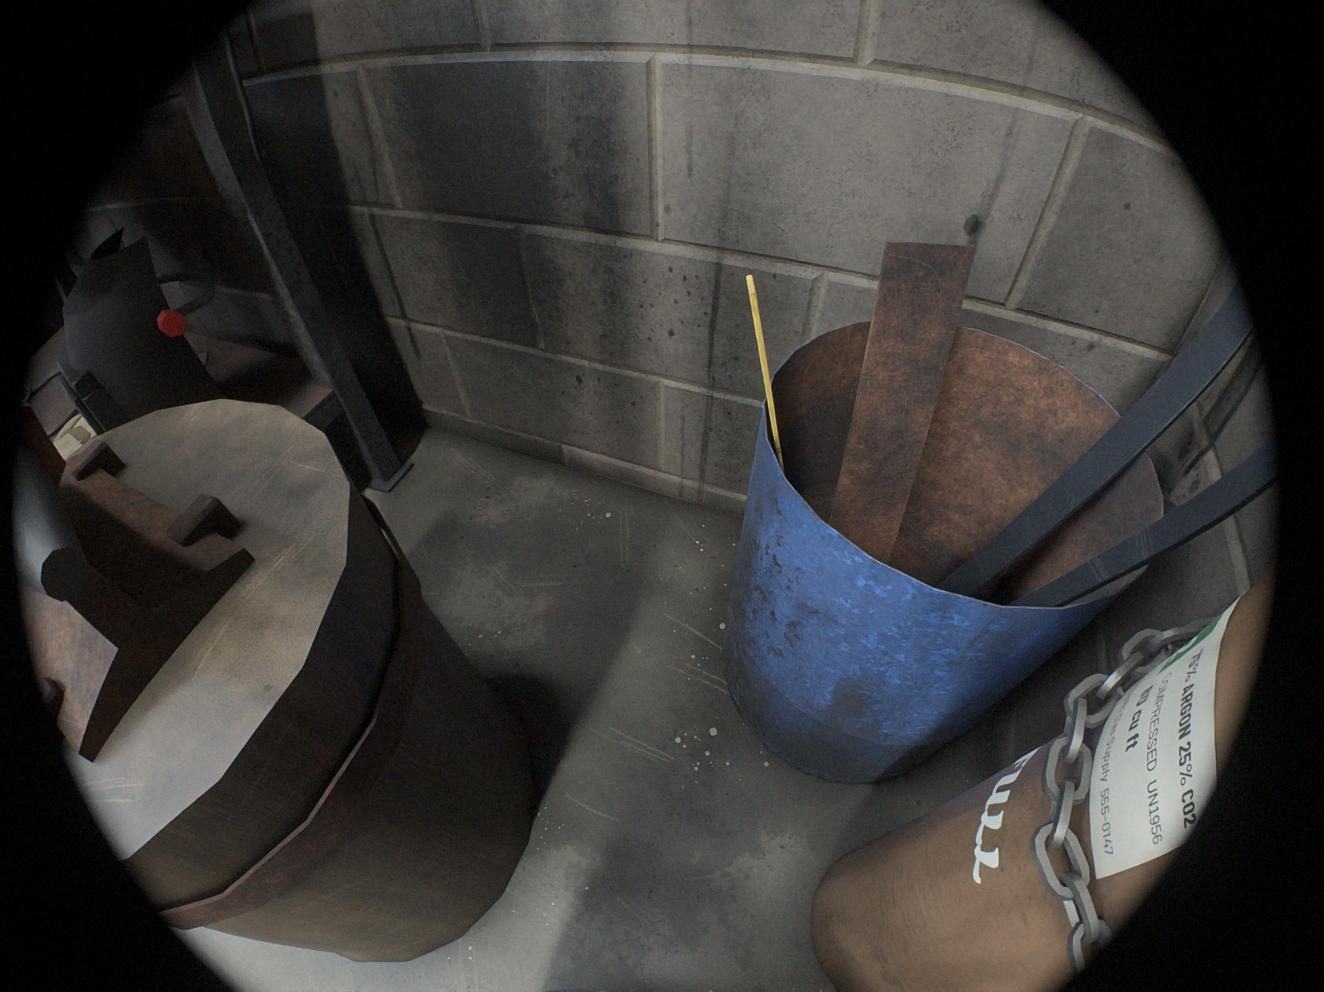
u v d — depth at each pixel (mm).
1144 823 157
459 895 541
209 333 1264
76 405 616
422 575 921
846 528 695
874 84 457
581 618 860
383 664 350
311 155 753
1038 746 584
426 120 650
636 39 503
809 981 553
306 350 825
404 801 394
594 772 713
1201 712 148
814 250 594
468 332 909
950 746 713
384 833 378
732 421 821
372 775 335
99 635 243
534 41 537
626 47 514
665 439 906
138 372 648
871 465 640
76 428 816
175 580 272
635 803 687
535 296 798
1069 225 469
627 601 877
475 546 956
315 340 810
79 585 132
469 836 517
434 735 431
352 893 381
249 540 318
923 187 503
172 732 241
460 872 516
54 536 129
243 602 290
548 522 986
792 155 531
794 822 665
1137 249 453
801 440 654
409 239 806
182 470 361
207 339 1010
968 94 432
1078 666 555
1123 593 509
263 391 884
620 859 645
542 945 586
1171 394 398
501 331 874
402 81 620
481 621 862
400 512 1012
